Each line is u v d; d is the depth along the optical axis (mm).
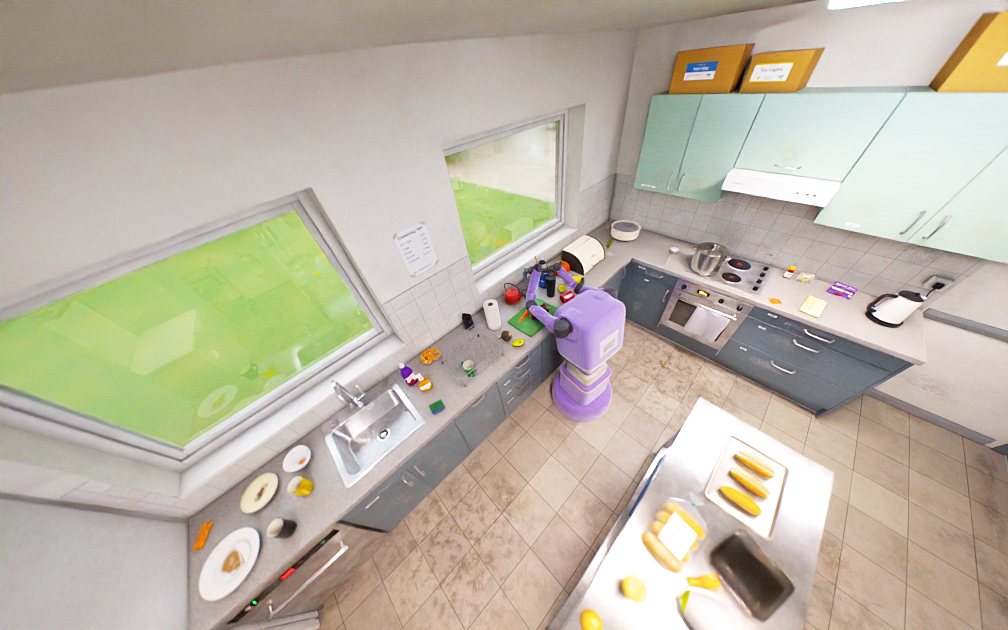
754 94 1552
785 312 1849
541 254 2498
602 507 1896
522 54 1438
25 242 673
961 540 1499
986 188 1163
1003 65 996
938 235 1337
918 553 1491
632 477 2008
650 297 2684
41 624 728
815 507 1079
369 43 903
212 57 657
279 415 1529
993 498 1608
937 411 1920
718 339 2347
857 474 1814
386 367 1821
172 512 1255
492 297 2285
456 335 2071
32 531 832
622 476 2022
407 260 1561
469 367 1786
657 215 2698
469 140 1629
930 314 1683
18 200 639
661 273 2447
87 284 873
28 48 366
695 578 964
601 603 968
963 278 1513
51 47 381
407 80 1133
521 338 1971
